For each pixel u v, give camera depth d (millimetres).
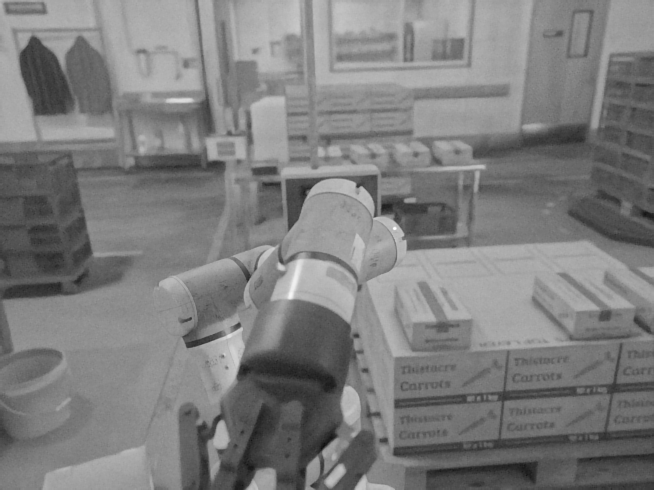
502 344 1769
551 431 1881
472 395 1797
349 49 11326
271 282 482
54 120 7131
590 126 7868
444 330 1722
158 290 655
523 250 2540
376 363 2115
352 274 408
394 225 587
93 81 6772
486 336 1819
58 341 3053
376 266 558
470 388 1786
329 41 7152
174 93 7211
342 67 7305
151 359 2844
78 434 2314
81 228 3760
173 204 5637
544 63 7494
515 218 4865
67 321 3274
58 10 6687
